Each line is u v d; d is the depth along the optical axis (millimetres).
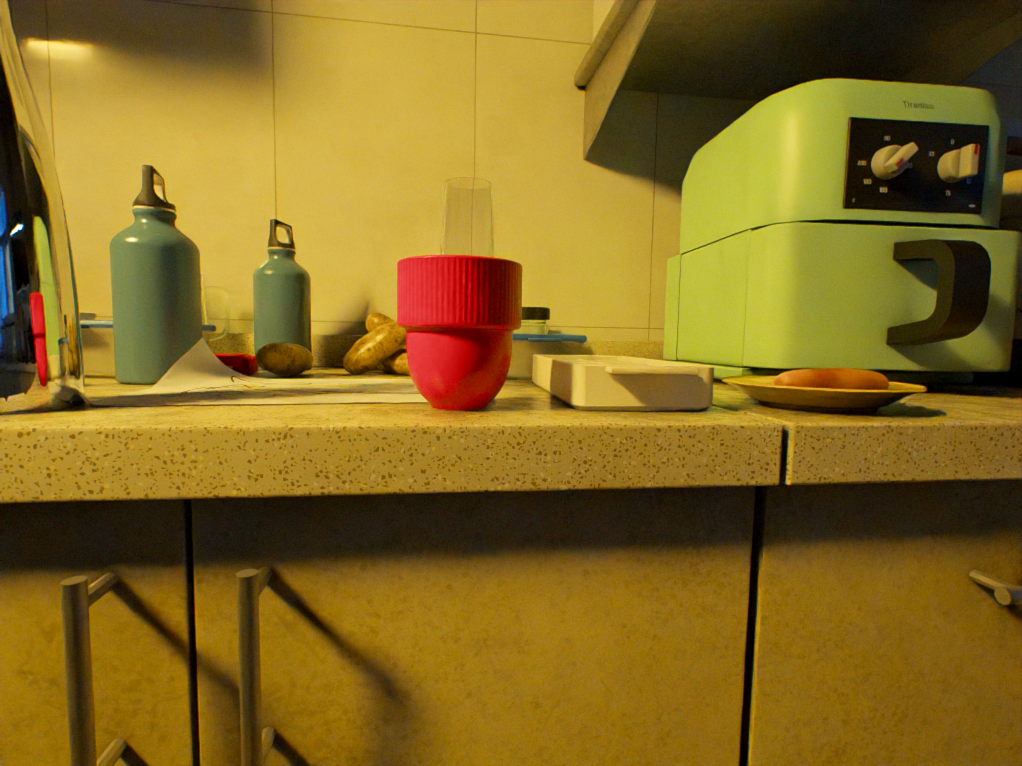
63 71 788
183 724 329
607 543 358
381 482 309
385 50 848
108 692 321
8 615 310
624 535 359
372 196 864
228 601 326
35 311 327
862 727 400
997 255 551
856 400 380
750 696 389
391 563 339
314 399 413
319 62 836
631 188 923
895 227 538
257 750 301
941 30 715
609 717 370
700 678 377
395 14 845
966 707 412
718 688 380
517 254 906
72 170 801
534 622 356
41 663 314
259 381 566
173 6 801
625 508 358
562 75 890
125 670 321
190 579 327
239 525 323
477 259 342
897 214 537
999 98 1008
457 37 861
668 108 920
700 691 378
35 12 776
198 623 325
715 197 659
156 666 324
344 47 839
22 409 323
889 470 356
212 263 839
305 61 833
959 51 749
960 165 520
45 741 319
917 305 548
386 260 876
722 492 367
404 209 873
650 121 918
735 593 375
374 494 311
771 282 545
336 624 337
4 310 315
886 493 385
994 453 367
